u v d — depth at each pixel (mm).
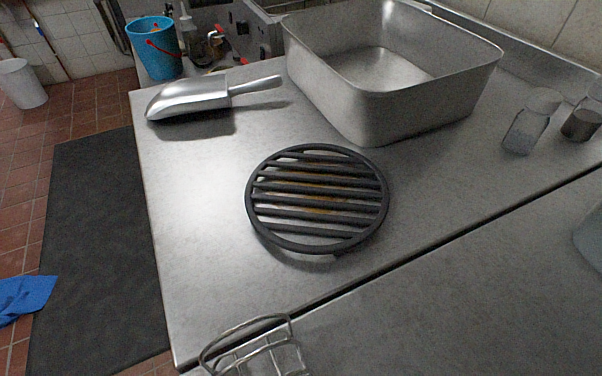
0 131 2052
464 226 369
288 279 329
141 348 1122
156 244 362
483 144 468
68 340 1147
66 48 2351
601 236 355
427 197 400
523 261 336
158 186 425
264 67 651
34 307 1222
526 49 568
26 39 2219
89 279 1311
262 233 348
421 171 432
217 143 485
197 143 486
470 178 421
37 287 1289
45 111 2201
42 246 1428
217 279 331
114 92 2353
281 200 380
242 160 457
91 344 1136
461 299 310
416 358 275
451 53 551
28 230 1501
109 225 1500
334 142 480
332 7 617
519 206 403
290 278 329
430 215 381
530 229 364
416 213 383
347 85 415
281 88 592
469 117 515
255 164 450
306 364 274
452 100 463
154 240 366
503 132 486
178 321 302
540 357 273
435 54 582
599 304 303
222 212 392
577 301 306
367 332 291
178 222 383
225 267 340
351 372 269
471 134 485
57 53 2347
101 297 1256
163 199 409
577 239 353
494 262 336
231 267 340
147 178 436
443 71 577
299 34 619
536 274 326
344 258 344
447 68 567
